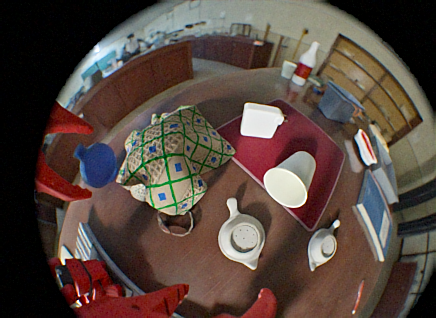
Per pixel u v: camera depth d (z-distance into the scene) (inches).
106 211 6.45
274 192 8.89
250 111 7.62
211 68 73.96
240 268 7.18
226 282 6.74
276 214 8.65
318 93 18.17
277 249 7.88
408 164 36.20
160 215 7.44
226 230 7.34
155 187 5.01
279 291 6.87
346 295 6.82
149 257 6.35
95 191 6.57
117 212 6.73
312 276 7.44
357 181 11.40
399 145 39.00
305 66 12.91
